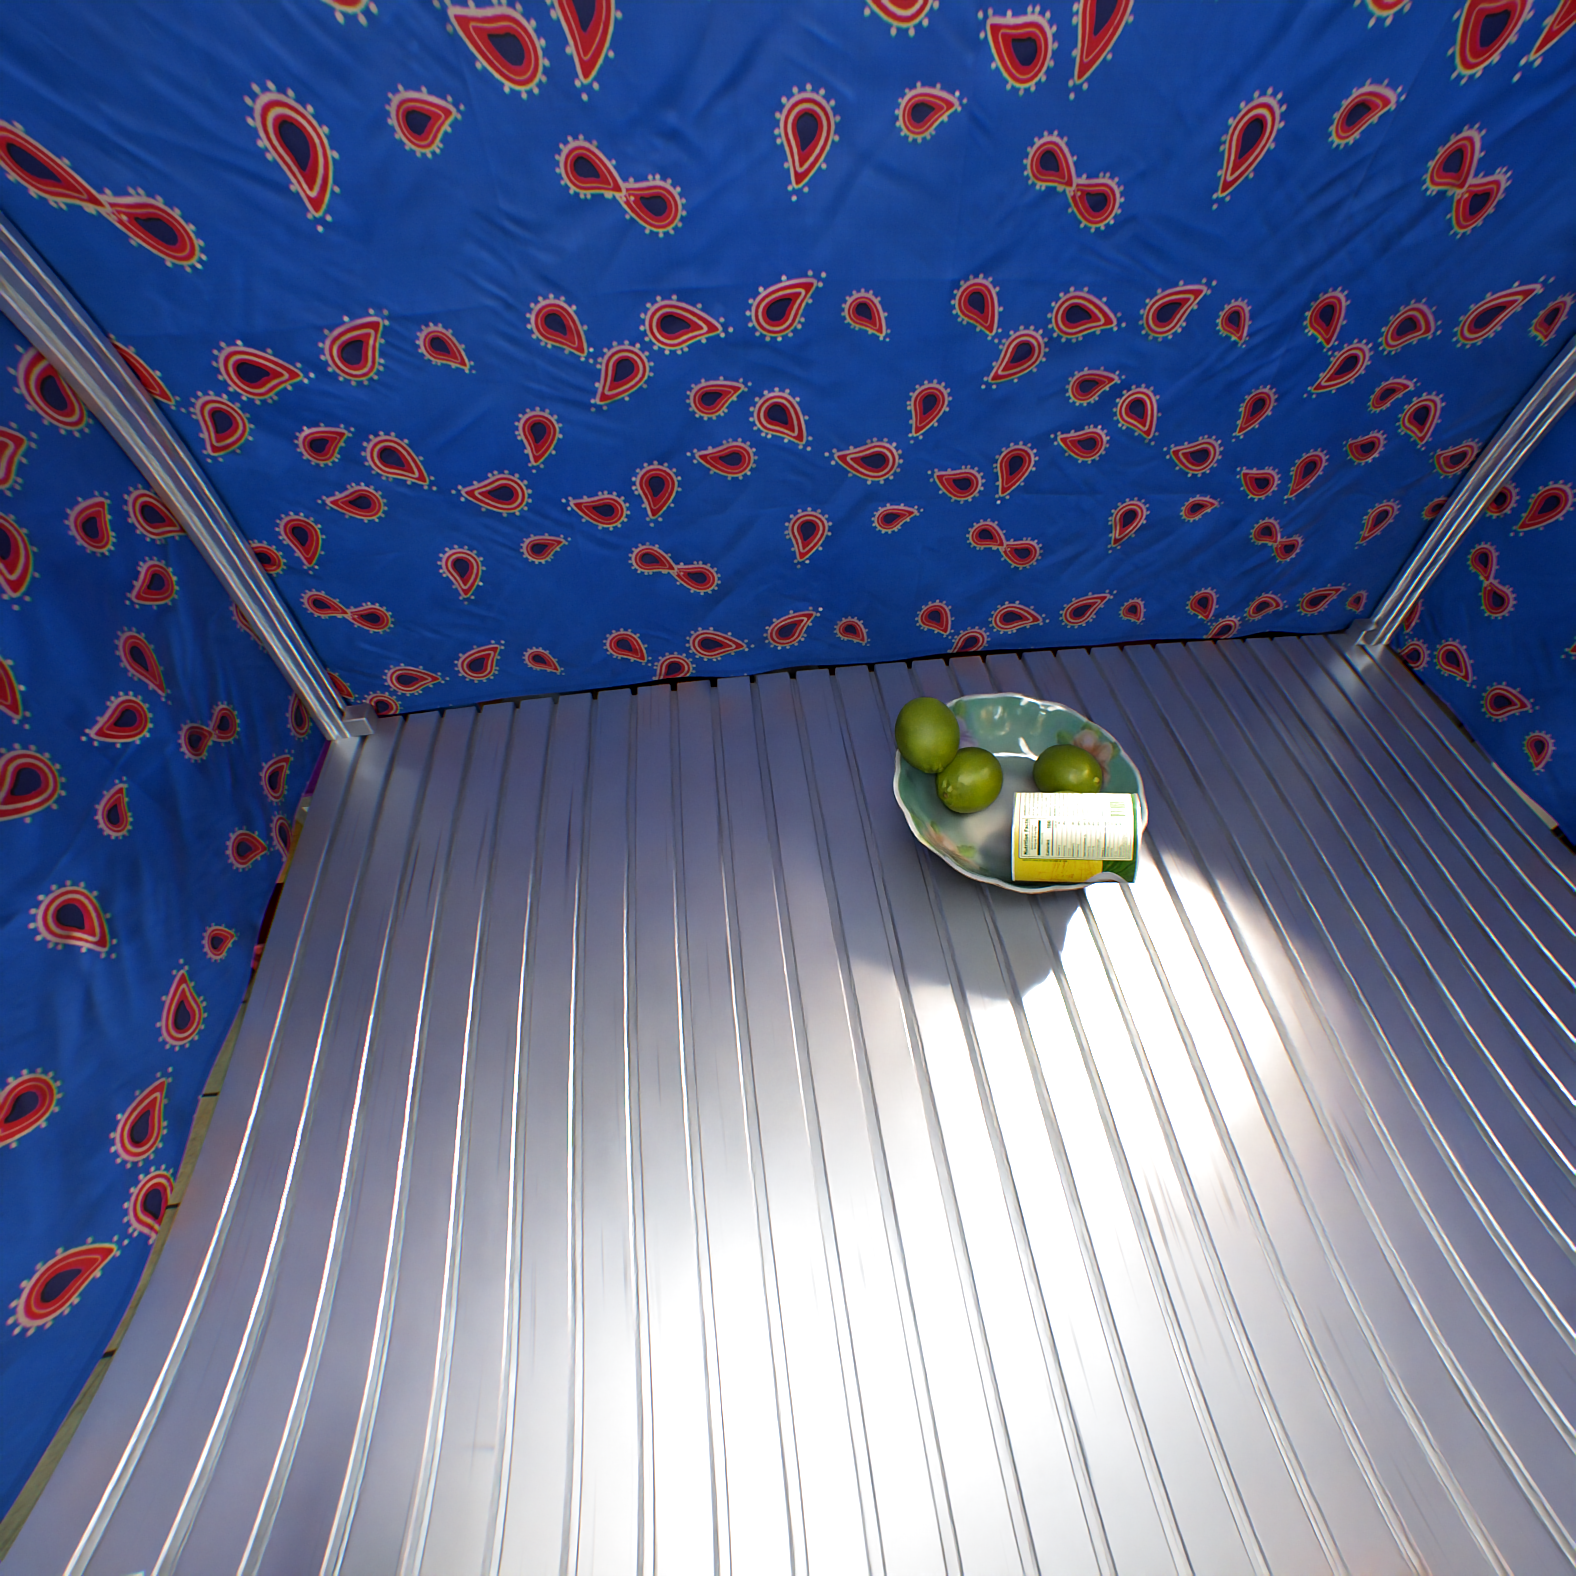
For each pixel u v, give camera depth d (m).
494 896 0.695
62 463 0.493
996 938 0.689
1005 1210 0.529
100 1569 0.404
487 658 0.813
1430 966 0.651
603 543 0.727
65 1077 0.452
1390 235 0.580
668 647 0.848
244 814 0.653
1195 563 0.852
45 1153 0.434
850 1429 0.440
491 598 0.754
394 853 0.722
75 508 0.499
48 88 0.420
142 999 0.513
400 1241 0.512
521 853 0.726
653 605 0.799
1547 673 0.750
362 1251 0.496
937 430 0.682
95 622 0.502
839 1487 0.421
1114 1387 0.454
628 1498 0.415
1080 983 0.647
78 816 0.474
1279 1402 0.447
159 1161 0.509
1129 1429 0.439
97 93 0.422
